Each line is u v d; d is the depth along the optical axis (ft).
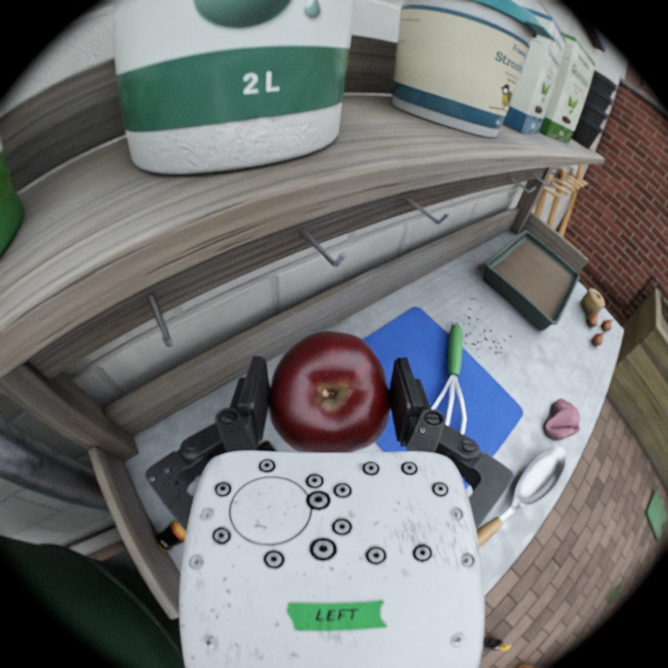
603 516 3.286
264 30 0.180
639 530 2.832
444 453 0.413
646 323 3.965
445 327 1.961
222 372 1.479
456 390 1.599
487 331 1.977
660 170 2.951
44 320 0.199
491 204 2.553
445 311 2.047
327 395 0.499
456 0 0.291
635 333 4.350
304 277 1.658
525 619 2.357
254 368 0.514
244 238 0.312
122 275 0.241
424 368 1.740
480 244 2.585
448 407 1.537
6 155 0.253
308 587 0.202
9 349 0.178
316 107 0.290
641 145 3.100
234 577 0.207
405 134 0.460
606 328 2.106
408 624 0.166
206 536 0.245
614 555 2.679
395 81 0.570
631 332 4.638
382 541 0.246
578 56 0.582
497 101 0.480
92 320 0.714
